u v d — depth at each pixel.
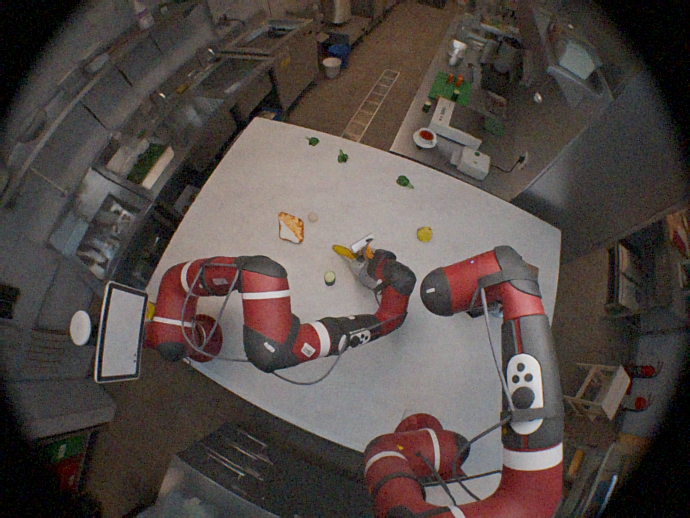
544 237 1.091
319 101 2.623
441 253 1.077
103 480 1.363
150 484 1.415
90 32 0.767
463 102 1.454
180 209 1.995
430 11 3.620
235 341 0.981
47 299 1.164
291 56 1.975
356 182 1.195
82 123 1.051
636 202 0.712
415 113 1.434
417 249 1.085
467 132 1.267
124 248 1.200
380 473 0.382
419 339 0.970
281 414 0.891
